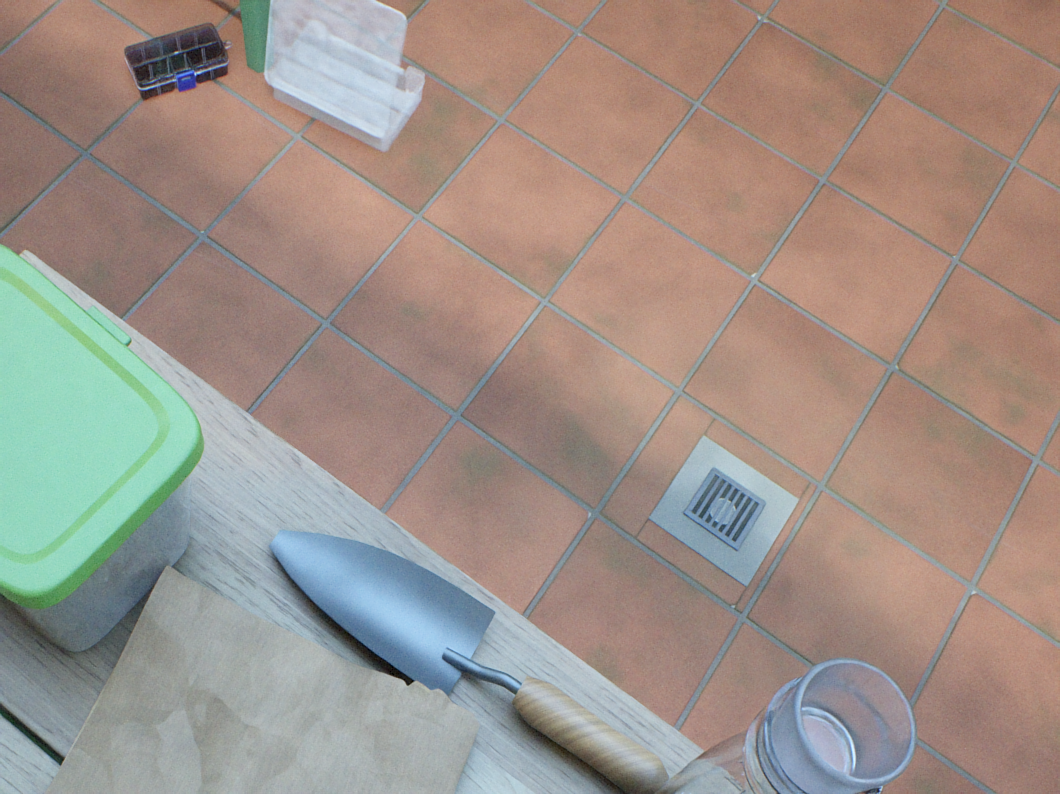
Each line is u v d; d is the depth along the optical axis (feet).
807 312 5.487
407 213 5.576
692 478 5.091
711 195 5.723
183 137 5.679
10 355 1.578
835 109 5.991
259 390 5.144
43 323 1.601
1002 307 5.553
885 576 4.962
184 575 1.827
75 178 5.547
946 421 5.284
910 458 5.197
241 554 1.846
